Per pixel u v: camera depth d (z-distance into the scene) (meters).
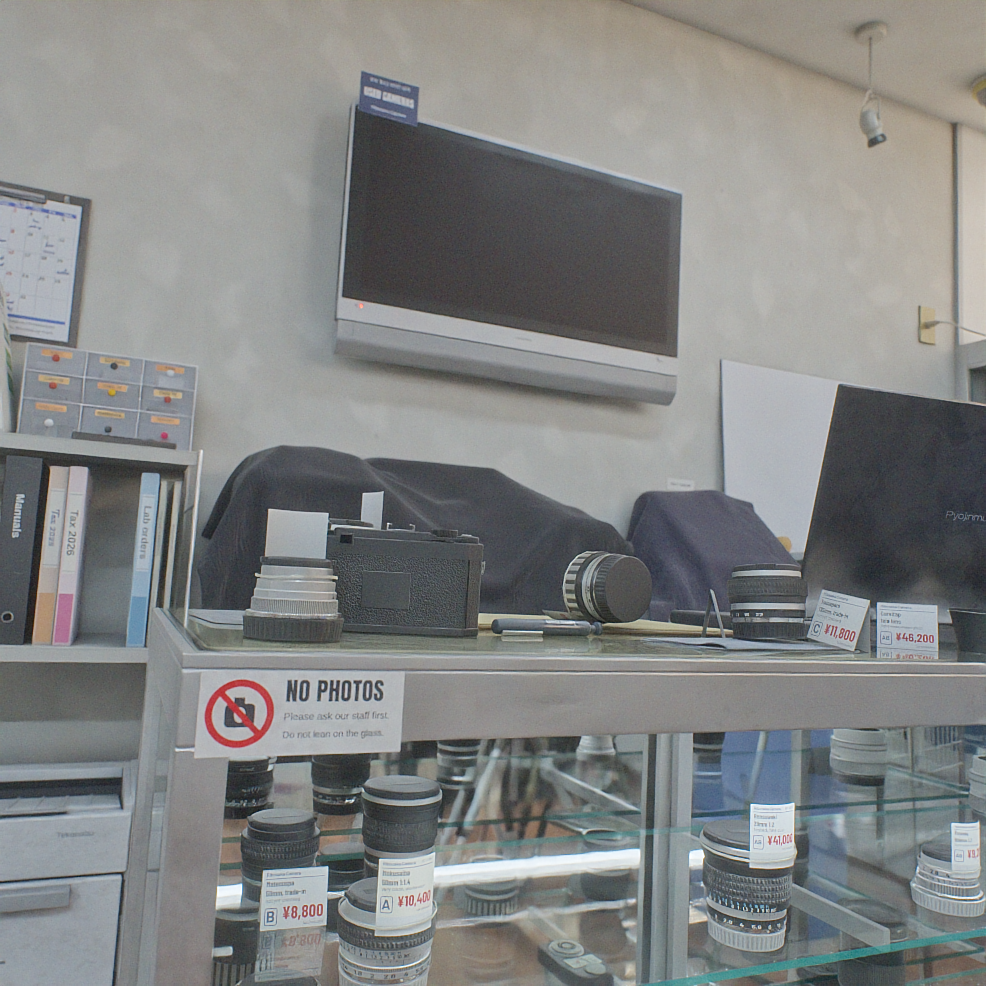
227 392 1.842
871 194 2.674
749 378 2.412
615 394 2.152
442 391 2.043
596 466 2.199
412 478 1.863
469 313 1.976
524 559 1.702
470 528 1.761
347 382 1.950
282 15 1.953
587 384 2.108
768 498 2.371
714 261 2.403
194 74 1.864
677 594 1.847
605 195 2.152
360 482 1.593
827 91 2.630
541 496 1.892
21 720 1.641
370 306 1.885
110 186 1.778
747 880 0.649
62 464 1.673
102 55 1.790
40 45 1.744
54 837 1.327
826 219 2.589
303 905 0.655
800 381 2.489
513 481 1.929
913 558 0.843
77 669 1.686
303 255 1.931
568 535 1.756
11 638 1.359
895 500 0.823
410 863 0.545
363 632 0.595
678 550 1.979
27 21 1.737
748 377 2.411
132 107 1.807
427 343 1.934
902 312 2.690
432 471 1.898
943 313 2.765
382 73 2.042
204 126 1.864
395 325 1.905
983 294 2.836
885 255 2.679
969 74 2.586
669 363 2.198
